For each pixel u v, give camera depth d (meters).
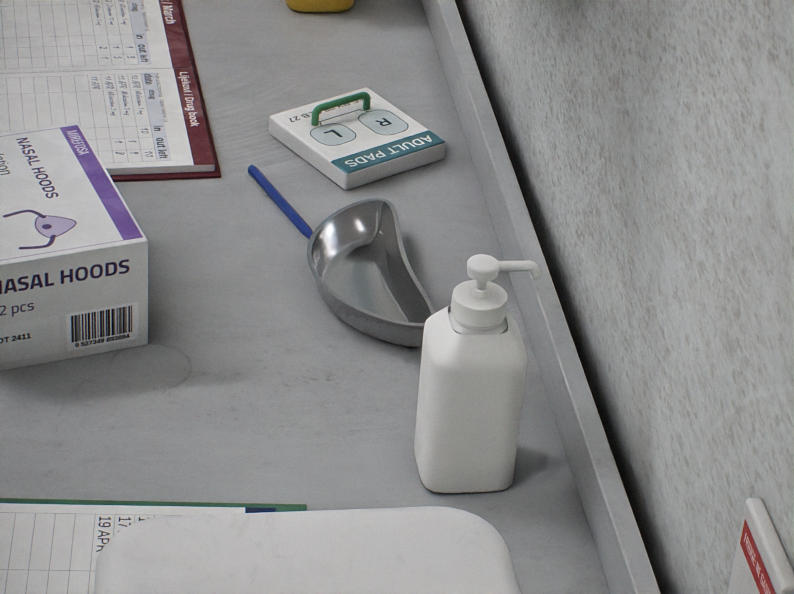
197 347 1.762
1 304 1.677
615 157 1.675
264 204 1.956
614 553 1.538
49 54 2.144
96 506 1.577
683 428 1.503
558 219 1.876
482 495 1.635
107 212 1.734
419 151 2.023
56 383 1.705
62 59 2.137
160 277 1.843
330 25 2.265
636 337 1.624
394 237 1.875
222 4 2.285
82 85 2.090
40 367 1.721
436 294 1.858
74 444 1.643
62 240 1.694
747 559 1.322
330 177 1.998
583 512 1.628
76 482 1.605
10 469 1.610
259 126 2.074
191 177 1.981
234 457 1.647
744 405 1.364
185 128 2.037
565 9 1.832
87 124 2.028
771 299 1.306
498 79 2.125
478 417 1.594
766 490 1.323
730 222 1.385
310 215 1.947
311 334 1.792
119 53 2.157
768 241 1.310
